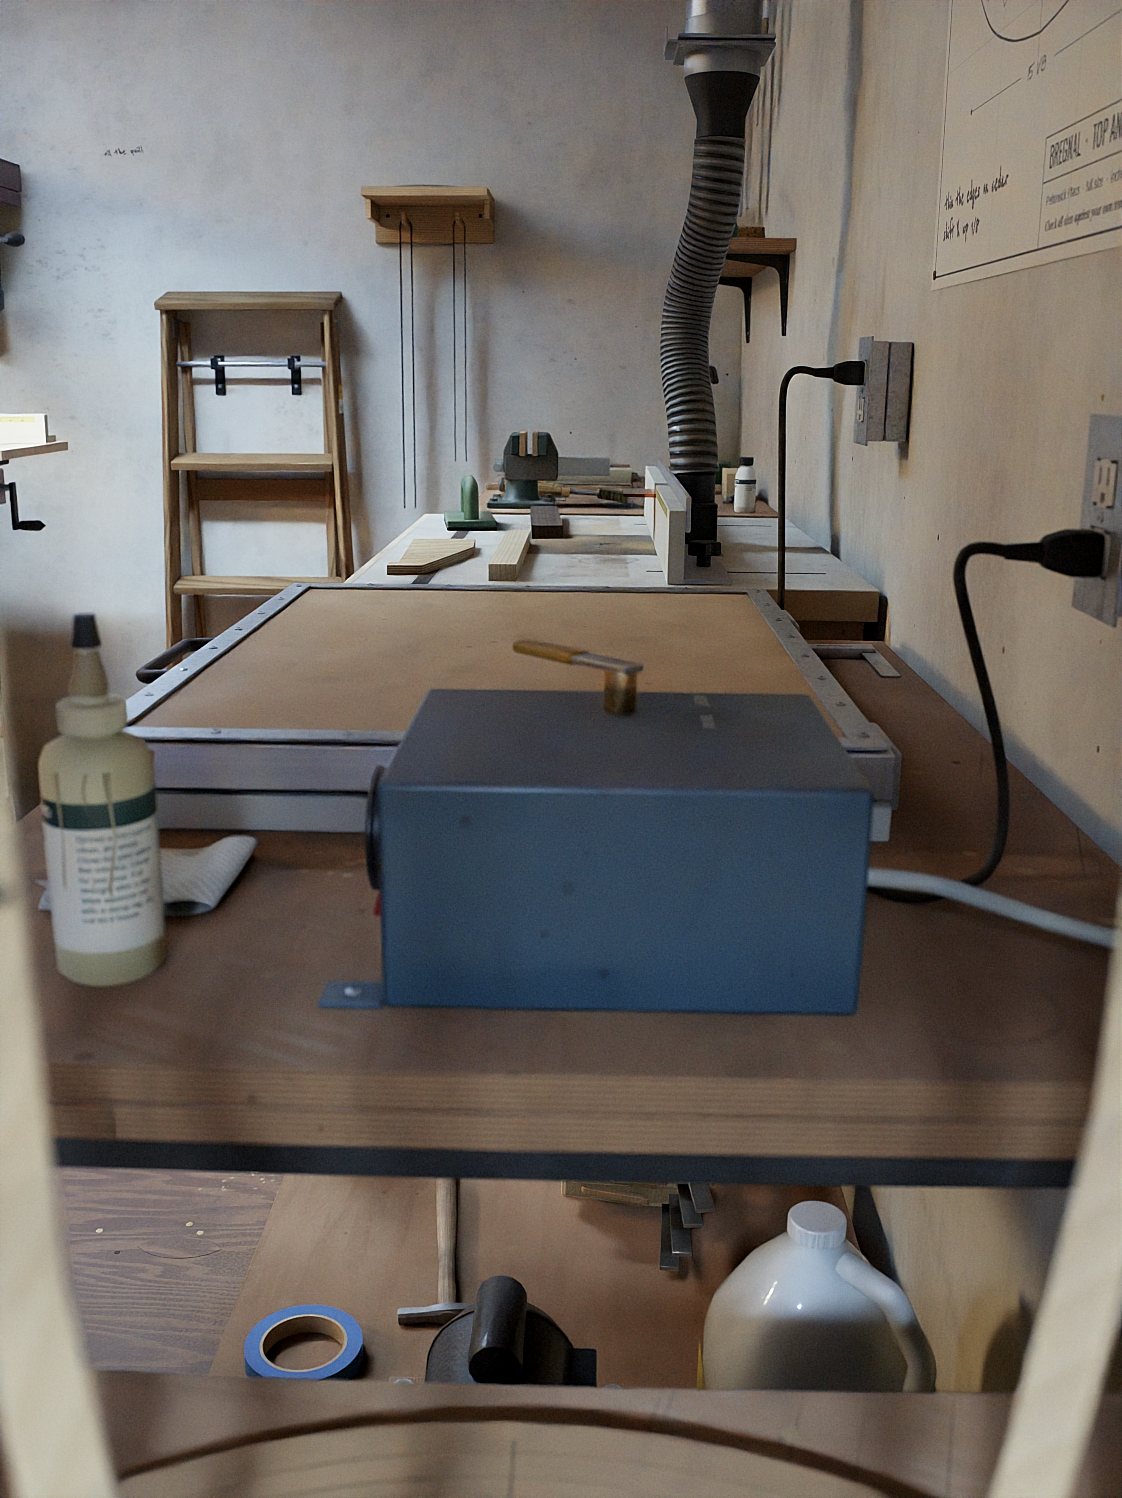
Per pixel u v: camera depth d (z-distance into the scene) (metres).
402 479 3.269
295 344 3.193
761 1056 0.597
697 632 1.253
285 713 0.944
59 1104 0.588
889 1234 1.493
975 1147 0.582
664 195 3.088
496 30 3.005
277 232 3.129
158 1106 0.587
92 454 3.271
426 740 0.678
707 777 0.621
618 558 1.805
